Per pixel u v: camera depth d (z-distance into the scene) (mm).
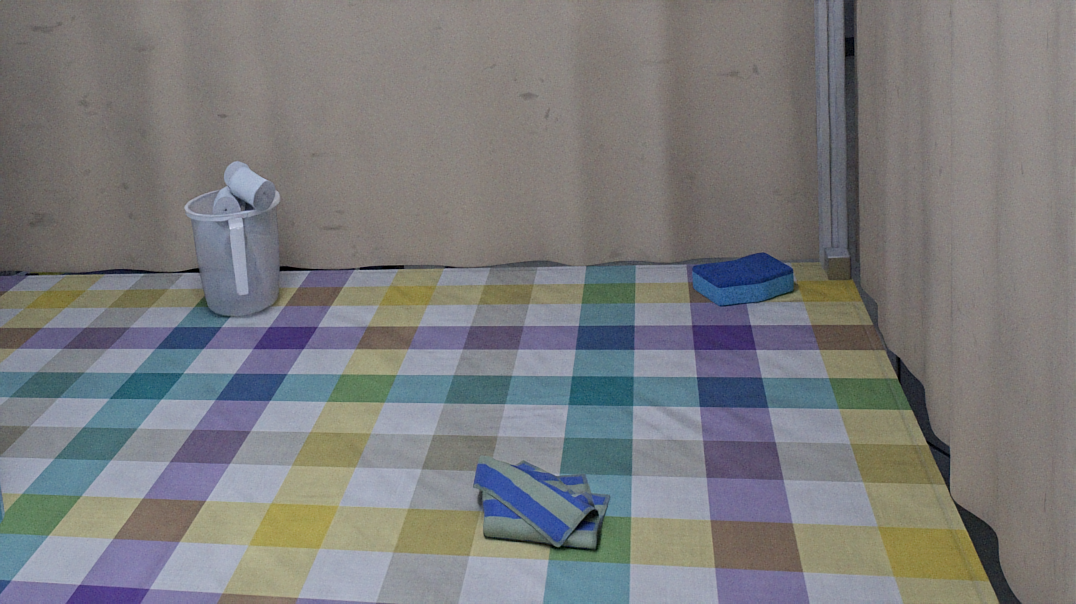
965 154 886
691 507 974
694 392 1167
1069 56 663
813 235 1467
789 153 1453
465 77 1533
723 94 1471
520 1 1513
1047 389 763
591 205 1524
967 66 873
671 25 1461
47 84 1694
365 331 1406
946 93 973
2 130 1736
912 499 951
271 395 1266
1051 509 768
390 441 1139
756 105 1458
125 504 1080
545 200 1553
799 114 1443
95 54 1677
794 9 1421
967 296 901
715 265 1408
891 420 1074
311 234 1631
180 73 1650
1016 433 807
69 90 1689
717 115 1478
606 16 1483
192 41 1637
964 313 906
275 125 1627
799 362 1205
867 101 1309
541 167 1547
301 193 1625
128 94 1666
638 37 1476
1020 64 764
